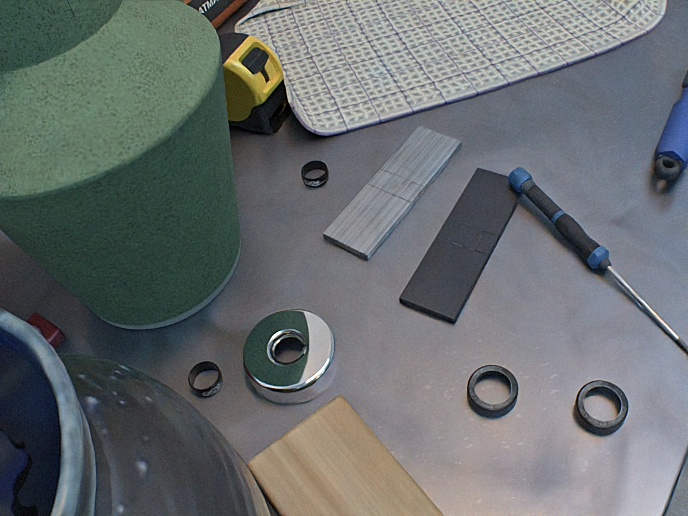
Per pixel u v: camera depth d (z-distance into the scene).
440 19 0.653
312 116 0.582
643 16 0.612
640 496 0.350
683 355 0.398
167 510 0.199
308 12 0.694
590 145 0.521
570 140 0.528
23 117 0.326
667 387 0.387
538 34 0.617
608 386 0.384
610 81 0.567
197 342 0.455
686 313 0.416
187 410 0.246
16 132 0.327
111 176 0.336
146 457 0.208
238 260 0.496
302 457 0.365
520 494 0.361
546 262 0.457
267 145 0.573
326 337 0.424
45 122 0.326
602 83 0.566
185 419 0.237
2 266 0.527
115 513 0.187
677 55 0.578
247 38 0.551
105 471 0.194
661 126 0.524
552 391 0.397
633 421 0.378
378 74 0.609
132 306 0.436
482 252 0.463
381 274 0.470
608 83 0.565
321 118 0.580
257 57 0.546
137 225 0.373
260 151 0.569
